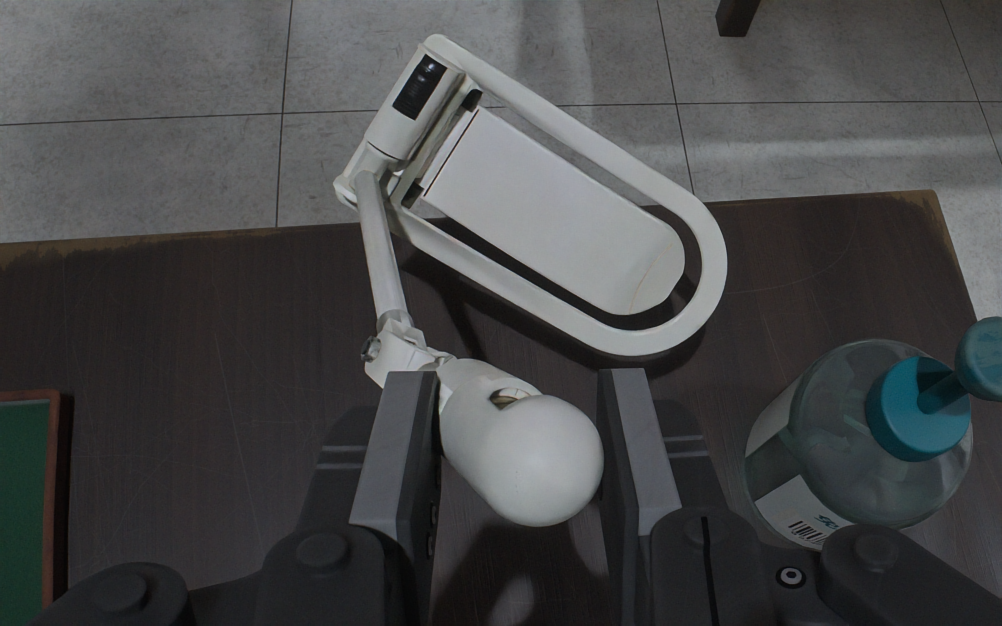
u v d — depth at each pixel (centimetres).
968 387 24.0
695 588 8.3
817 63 153.7
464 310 35.0
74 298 29.0
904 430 27.3
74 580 24.7
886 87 156.9
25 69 100.7
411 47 125.7
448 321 34.5
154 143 103.9
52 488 24.9
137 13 111.0
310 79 117.1
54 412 26.0
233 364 30.4
